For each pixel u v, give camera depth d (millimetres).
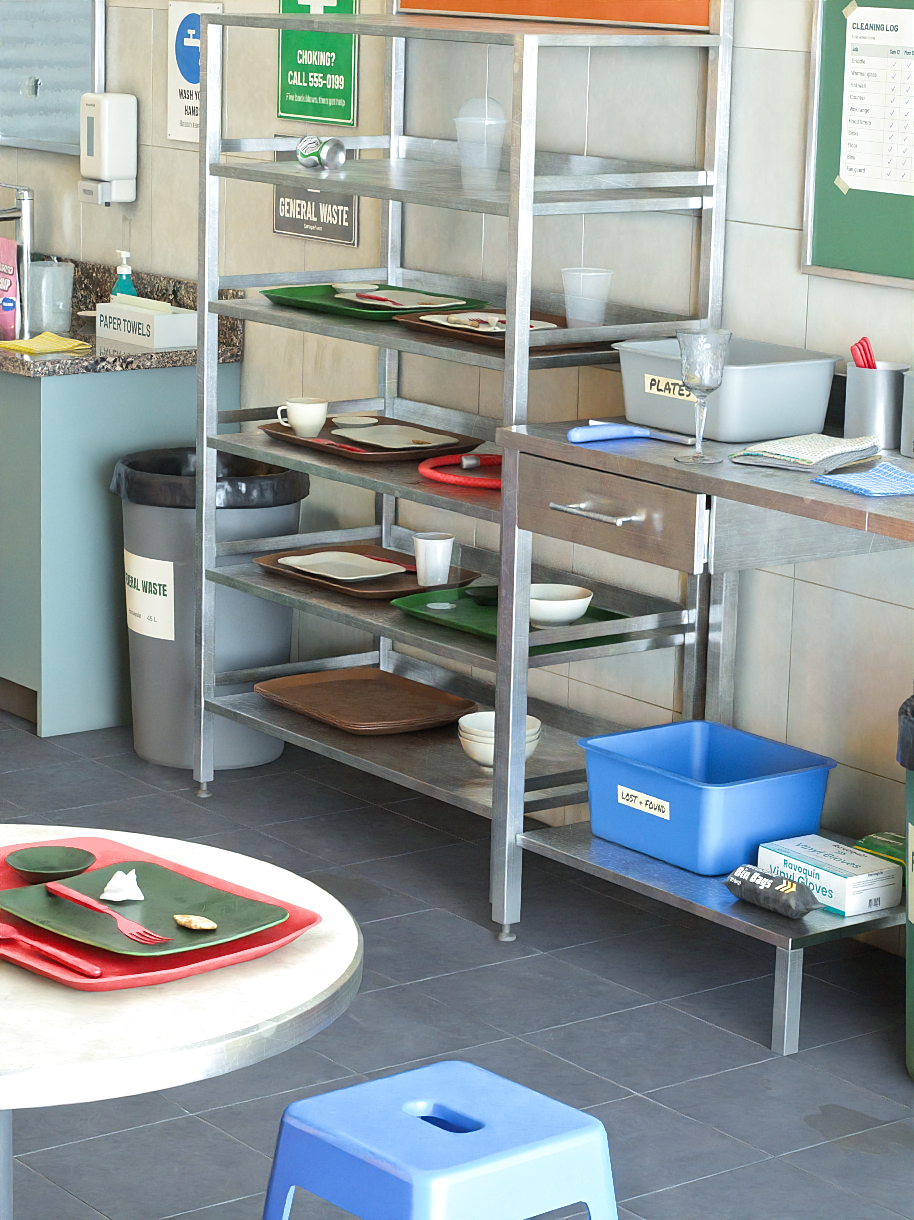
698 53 5500
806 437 5005
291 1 6453
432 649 5539
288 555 6171
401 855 5851
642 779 5193
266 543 6188
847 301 5274
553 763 5750
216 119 5934
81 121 6992
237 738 6401
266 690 6165
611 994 5113
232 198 6718
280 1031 2770
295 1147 3338
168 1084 2684
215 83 5918
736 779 5412
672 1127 4548
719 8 5397
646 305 5684
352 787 6304
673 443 5091
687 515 4853
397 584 5981
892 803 5318
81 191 7012
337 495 6525
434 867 5782
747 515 4885
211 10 6692
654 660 5774
